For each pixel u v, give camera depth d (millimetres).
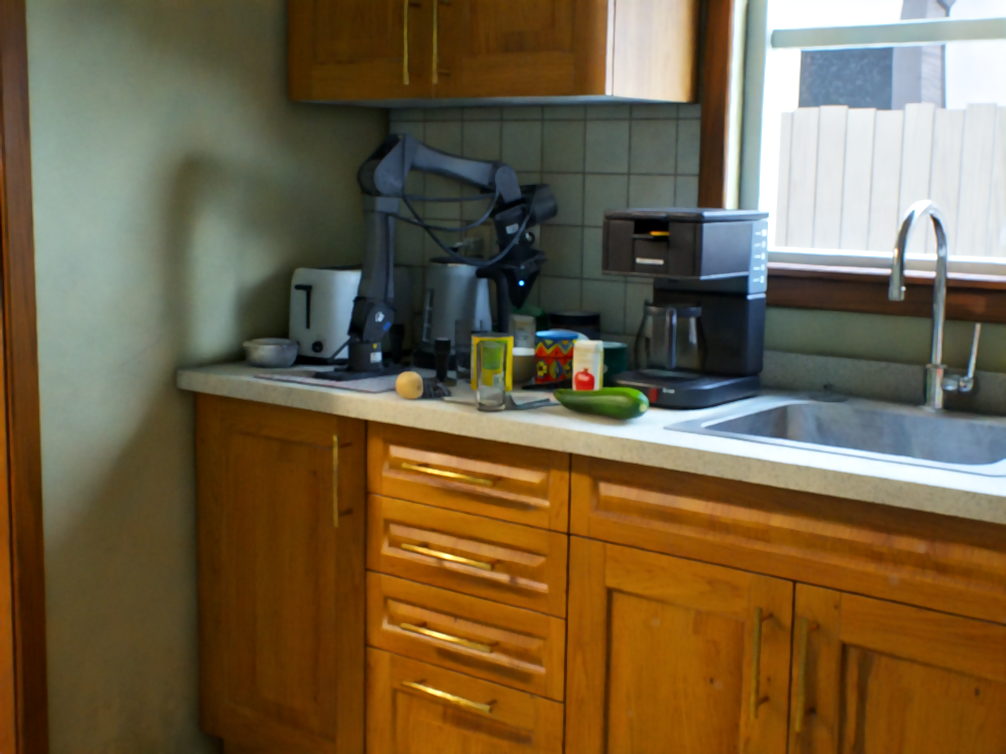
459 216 3113
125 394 2708
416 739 2563
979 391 2437
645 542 2215
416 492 2499
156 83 2693
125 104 2642
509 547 2392
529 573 2368
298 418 2662
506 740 2436
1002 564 1879
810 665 2063
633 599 2250
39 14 2483
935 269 2402
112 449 2697
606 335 2892
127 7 2625
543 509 2331
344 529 2618
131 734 2805
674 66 2646
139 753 2826
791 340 2663
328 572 2663
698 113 2727
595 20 2477
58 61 2521
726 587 2135
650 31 2568
